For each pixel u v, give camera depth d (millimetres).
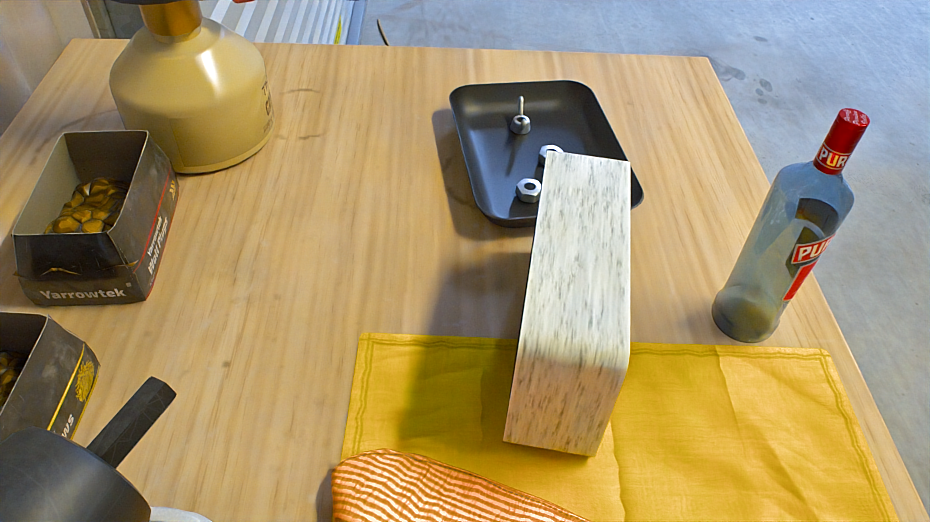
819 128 2145
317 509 333
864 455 367
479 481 341
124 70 457
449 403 376
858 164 2029
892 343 1569
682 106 587
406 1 2566
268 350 394
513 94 562
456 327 413
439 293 430
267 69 593
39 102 545
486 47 2367
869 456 367
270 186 490
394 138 535
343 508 315
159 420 360
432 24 2457
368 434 361
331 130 538
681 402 384
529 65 619
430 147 530
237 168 502
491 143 533
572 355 295
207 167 489
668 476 353
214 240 451
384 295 427
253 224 463
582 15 2564
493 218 451
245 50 484
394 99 571
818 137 2112
